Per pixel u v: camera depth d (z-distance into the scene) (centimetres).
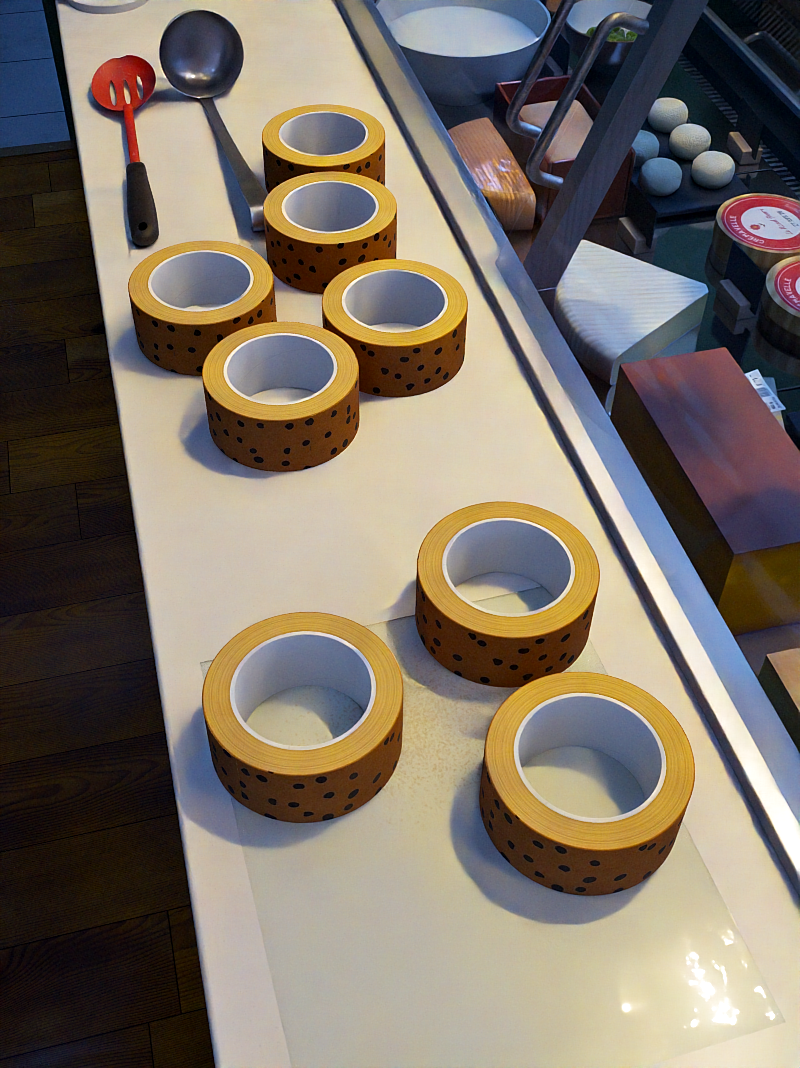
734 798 68.5
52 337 241.1
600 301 127.9
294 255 98.9
